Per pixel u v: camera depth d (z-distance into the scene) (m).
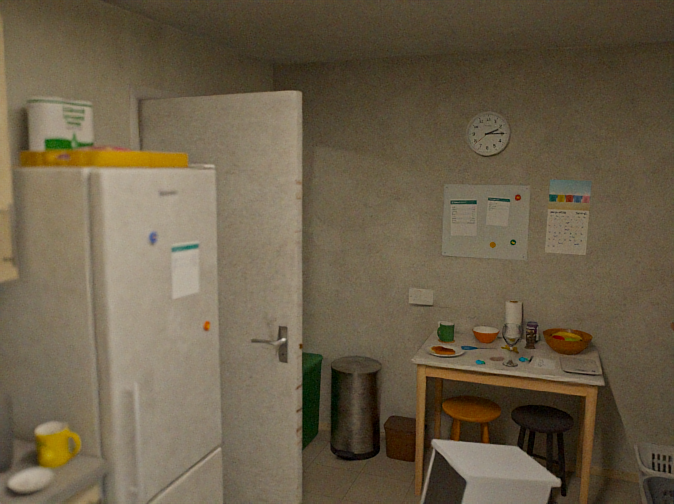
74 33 2.187
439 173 3.427
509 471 2.195
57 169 1.569
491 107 3.279
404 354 3.639
